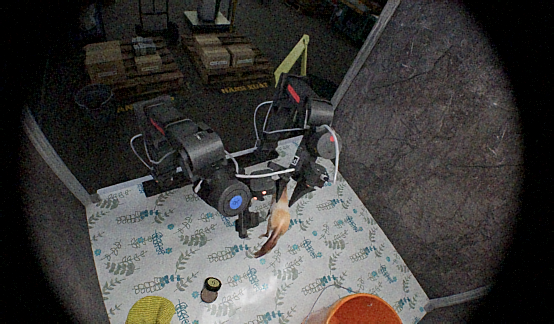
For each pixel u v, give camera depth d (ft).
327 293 2.666
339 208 3.453
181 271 2.410
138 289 2.186
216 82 8.087
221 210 1.142
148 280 2.264
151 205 2.745
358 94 3.129
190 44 8.456
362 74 2.978
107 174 5.105
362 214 3.498
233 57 7.966
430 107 2.346
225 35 9.521
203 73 7.548
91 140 5.488
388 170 3.050
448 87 2.123
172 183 2.865
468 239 2.297
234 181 1.179
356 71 3.005
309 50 11.695
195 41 8.039
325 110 1.715
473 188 2.153
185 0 11.948
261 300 2.447
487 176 2.002
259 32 11.494
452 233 2.459
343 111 3.450
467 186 2.205
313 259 2.880
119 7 9.942
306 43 7.620
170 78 6.990
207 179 1.173
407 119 2.622
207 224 2.797
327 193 3.562
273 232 1.698
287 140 4.039
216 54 7.559
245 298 2.419
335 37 13.950
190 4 11.739
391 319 1.873
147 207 2.717
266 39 11.190
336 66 11.401
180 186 2.962
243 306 2.365
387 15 2.341
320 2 15.385
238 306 2.353
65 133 5.379
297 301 2.532
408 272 3.095
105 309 1.960
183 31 9.748
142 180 2.910
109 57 5.744
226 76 8.366
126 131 5.937
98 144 5.481
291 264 2.773
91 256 2.168
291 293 2.570
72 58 7.060
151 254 2.424
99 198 2.558
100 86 5.632
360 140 3.326
